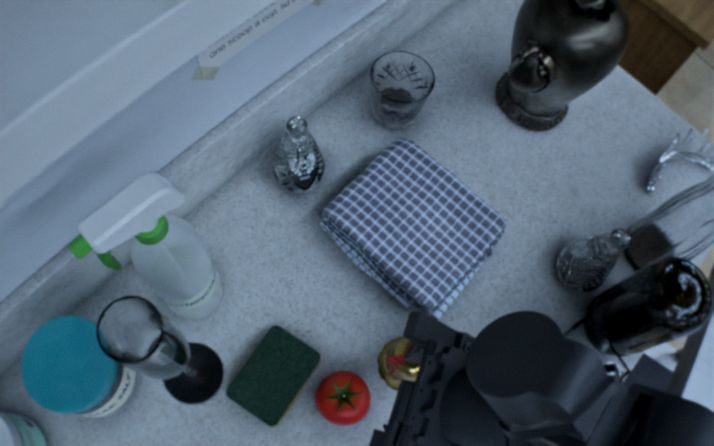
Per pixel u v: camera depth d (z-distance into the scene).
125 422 0.585
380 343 0.635
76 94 0.107
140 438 0.580
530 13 0.612
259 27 0.545
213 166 0.648
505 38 0.822
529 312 0.307
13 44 0.107
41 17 0.110
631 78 0.810
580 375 0.266
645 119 0.781
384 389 0.616
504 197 0.716
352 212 0.621
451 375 0.389
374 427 0.599
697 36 0.874
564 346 0.278
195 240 0.507
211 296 0.596
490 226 0.618
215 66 0.538
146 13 0.111
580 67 0.603
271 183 0.706
